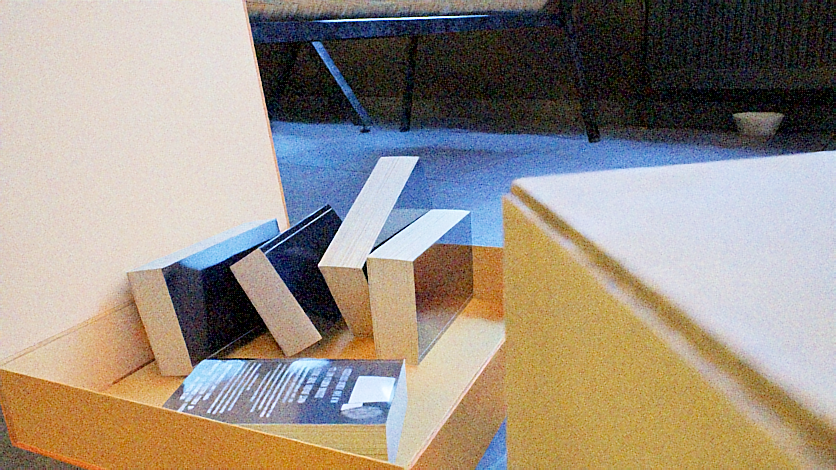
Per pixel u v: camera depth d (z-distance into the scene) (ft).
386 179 2.321
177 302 1.994
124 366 2.099
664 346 0.359
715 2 5.580
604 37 6.668
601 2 6.593
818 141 5.257
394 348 2.067
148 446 1.548
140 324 2.145
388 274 1.995
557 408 0.565
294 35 3.456
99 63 2.016
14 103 1.780
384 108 8.692
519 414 0.707
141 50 2.157
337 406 1.565
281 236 2.197
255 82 2.657
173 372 2.066
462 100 7.902
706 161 4.778
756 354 0.304
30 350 1.813
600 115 6.890
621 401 0.424
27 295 1.803
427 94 8.225
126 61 2.104
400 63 8.357
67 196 1.914
